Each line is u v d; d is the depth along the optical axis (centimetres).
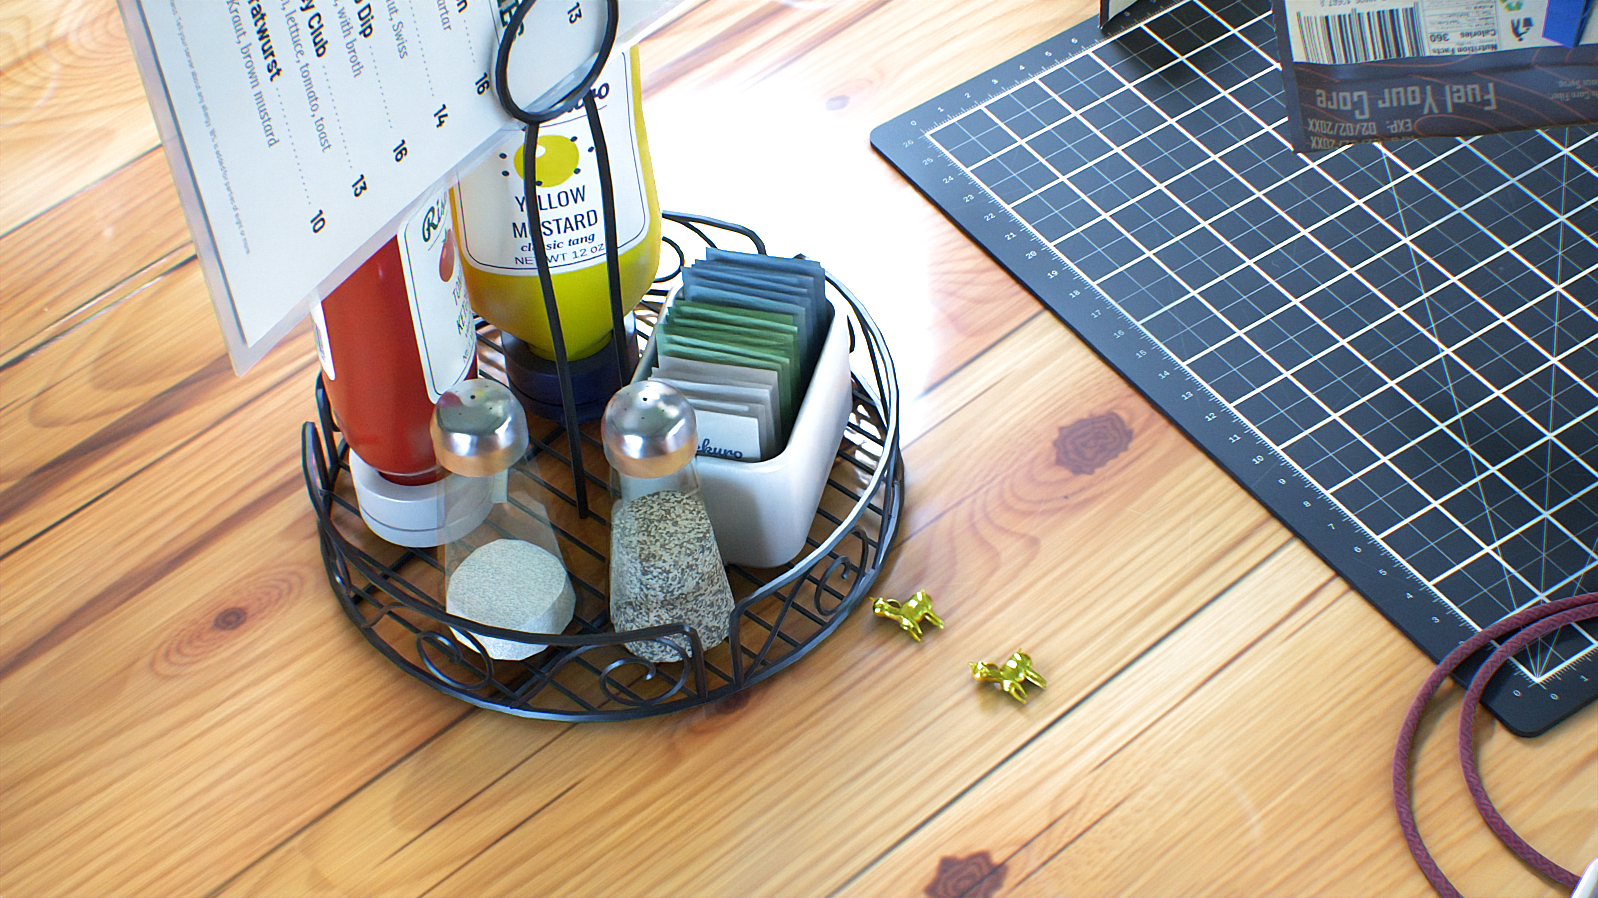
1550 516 115.3
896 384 115.6
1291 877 106.4
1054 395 120.8
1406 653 112.1
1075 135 129.5
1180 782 109.1
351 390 110.1
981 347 122.6
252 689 113.8
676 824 109.1
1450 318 121.9
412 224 105.7
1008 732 110.8
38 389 123.8
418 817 109.8
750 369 112.2
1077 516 116.9
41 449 121.8
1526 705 110.0
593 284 115.6
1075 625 113.7
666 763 110.7
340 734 112.3
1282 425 118.8
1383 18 115.8
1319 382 120.1
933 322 123.6
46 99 134.6
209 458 121.1
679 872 107.8
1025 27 134.3
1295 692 111.3
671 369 113.1
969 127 130.1
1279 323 122.2
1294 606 113.7
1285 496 116.6
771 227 127.4
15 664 115.1
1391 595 113.4
